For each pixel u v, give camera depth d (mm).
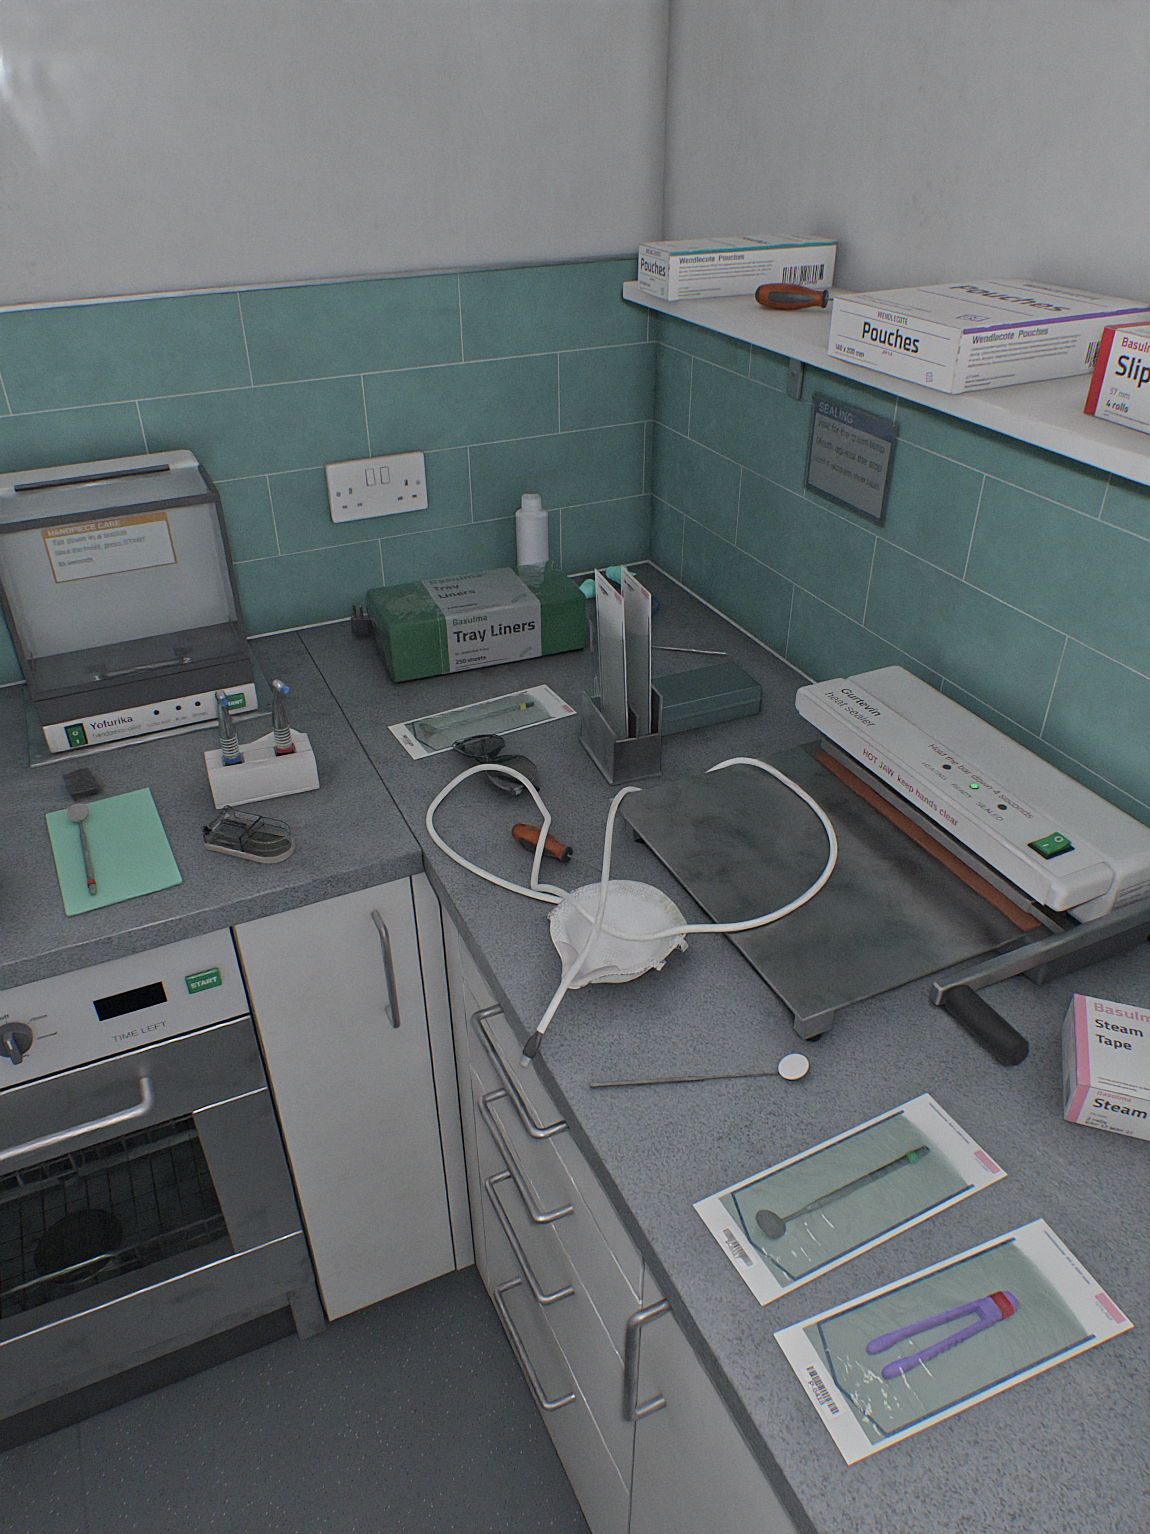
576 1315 1137
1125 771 1048
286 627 1638
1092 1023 902
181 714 1391
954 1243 785
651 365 1676
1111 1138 860
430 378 1541
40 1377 1377
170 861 1163
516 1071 1118
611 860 1166
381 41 1313
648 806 1161
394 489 1592
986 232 1052
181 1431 1547
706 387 1562
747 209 1385
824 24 1181
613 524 1791
